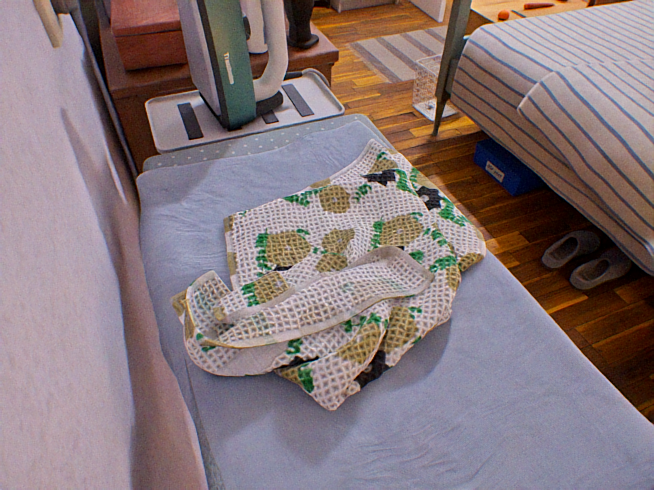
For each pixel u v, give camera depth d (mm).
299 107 747
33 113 381
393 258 484
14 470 193
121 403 393
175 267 484
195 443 797
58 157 422
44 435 231
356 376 397
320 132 671
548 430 375
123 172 899
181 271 480
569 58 1601
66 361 291
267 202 567
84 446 280
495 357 422
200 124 712
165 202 561
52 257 323
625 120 1306
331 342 407
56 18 542
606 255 1623
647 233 1256
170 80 815
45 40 517
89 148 598
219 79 639
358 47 2939
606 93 1382
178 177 596
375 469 353
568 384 404
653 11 1927
